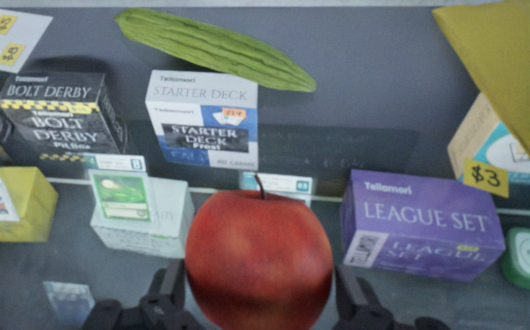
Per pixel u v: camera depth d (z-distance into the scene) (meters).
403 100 0.598
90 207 0.885
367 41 0.524
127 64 0.615
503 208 0.787
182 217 0.742
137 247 0.792
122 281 0.788
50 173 0.920
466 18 0.389
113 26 0.561
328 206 0.830
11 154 0.875
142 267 0.799
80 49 0.603
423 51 0.525
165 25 0.401
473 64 0.361
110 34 0.573
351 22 0.505
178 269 0.218
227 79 0.545
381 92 0.591
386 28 0.505
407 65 0.546
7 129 0.701
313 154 0.731
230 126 0.551
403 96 0.591
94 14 0.549
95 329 0.172
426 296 0.717
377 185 0.687
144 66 0.613
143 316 0.184
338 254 0.774
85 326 0.174
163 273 0.223
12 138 0.824
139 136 0.759
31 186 0.800
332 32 0.521
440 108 0.601
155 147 0.781
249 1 0.491
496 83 0.344
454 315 0.696
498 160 0.534
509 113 0.326
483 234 0.624
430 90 0.576
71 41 0.593
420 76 0.558
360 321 0.173
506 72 0.349
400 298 0.720
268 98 0.632
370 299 0.196
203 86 0.543
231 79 0.544
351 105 0.620
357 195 0.680
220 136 0.572
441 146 0.668
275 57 0.370
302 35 0.530
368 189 0.684
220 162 0.624
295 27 0.522
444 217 0.645
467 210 0.647
